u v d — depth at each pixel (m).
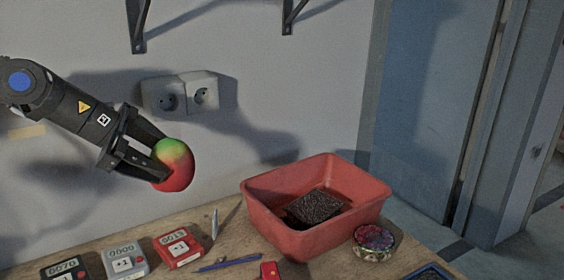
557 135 2.089
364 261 0.882
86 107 0.571
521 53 1.803
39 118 0.558
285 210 0.948
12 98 0.529
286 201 1.045
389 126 2.514
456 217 2.279
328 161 1.085
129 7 0.765
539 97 1.816
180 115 0.853
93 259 0.863
